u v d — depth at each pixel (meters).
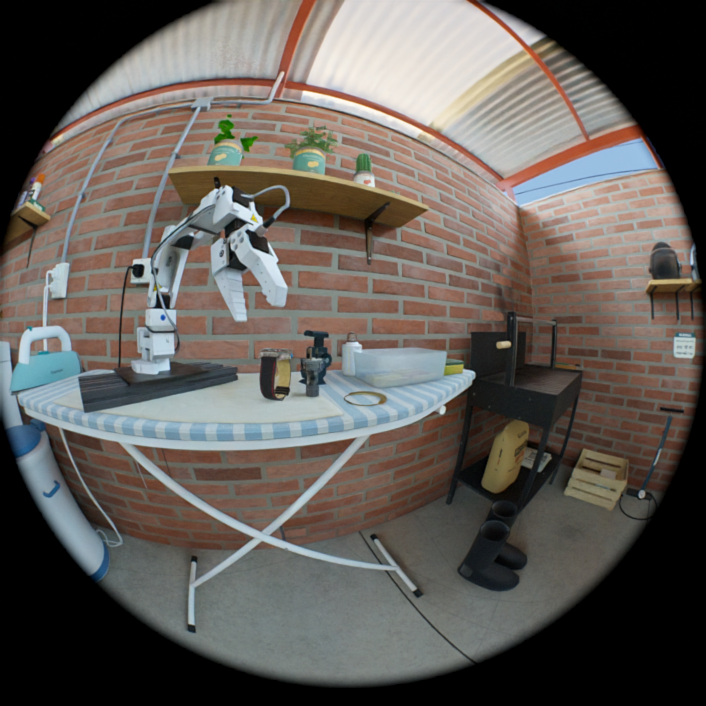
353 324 0.742
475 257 0.995
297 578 0.477
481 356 0.937
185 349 0.540
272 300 0.192
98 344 0.406
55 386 0.154
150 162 0.426
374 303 0.770
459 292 0.939
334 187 0.544
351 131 0.719
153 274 0.256
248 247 0.186
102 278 0.403
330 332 0.713
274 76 0.625
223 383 0.403
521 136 0.857
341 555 0.624
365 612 0.323
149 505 0.436
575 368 0.843
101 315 0.412
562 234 0.979
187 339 0.545
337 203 0.636
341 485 0.738
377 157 0.769
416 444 0.868
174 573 0.299
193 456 0.537
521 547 0.445
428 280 0.864
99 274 0.396
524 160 1.083
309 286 0.681
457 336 0.940
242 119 0.545
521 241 1.249
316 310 0.694
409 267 0.825
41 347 0.250
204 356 0.564
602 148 0.406
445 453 0.946
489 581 0.319
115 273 0.427
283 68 0.517
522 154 1.026
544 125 0.642
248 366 0.616
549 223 1.058
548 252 1.118
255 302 0.622
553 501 0.626
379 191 0.569
